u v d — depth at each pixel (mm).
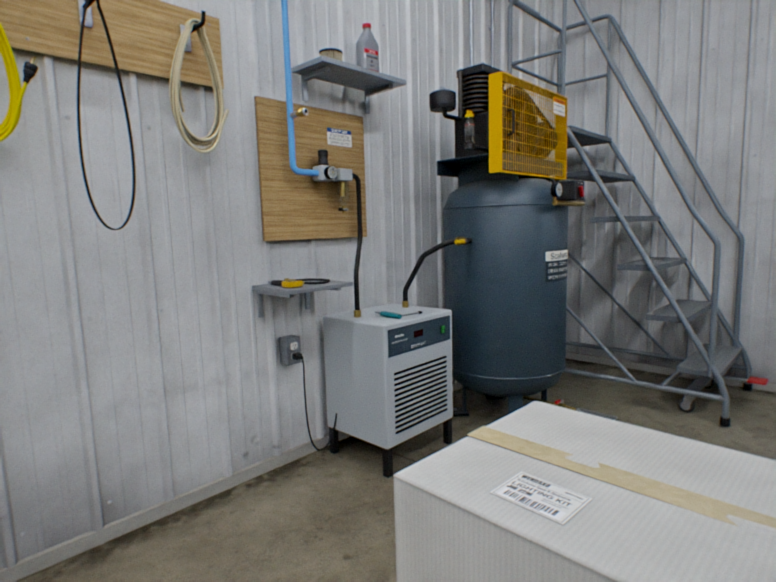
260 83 1919
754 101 2735
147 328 1671
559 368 2386
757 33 2692
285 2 1855
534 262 2236
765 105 2702
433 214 2753
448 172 2414
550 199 2240
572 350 3614
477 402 2780
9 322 1394
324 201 2139
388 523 1663
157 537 1622
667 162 2396
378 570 1436
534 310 2264
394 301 2565
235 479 1931
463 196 2325
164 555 1530
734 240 2868
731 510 589
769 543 527
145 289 1653
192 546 1570
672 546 528
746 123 2755
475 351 2349
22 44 1347
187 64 1675
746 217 2818
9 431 1412
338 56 1968
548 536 551
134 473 1672
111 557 1528
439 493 647
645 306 3239
